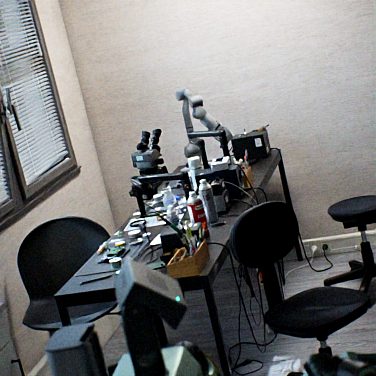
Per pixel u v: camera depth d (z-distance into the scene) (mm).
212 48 5683
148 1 5697
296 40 5551
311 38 5527
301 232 5871
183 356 2086
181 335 5059
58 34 5745
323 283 5347
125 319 1953
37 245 4602
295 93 5639
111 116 5957
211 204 4340
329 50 5521
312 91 5612
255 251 3844
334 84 5569
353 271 5079
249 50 5633
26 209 4903
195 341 4931
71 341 1974
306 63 5574
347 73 5533
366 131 5601
